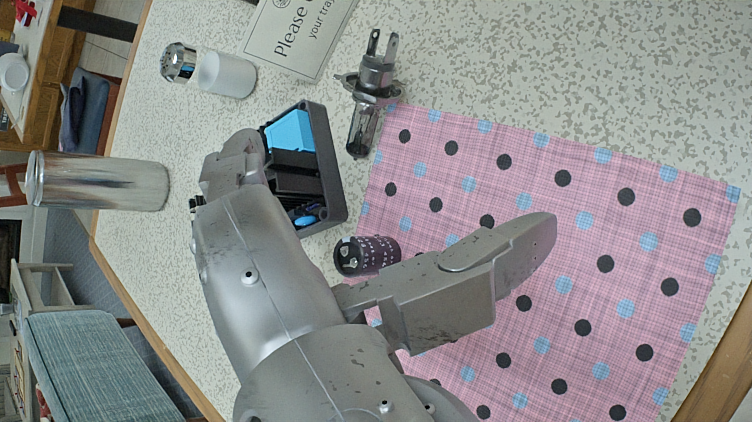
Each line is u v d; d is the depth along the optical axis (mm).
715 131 200
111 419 1423
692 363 202
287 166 318
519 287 263
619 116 232
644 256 221
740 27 189
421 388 114
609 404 227
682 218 209
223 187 192
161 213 520
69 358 1601
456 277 159
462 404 110
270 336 133
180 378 490
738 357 187
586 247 241
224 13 460
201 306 462
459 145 290
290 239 157
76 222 2809
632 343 222
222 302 141
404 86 318
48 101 2896
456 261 166
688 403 201
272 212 166
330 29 348
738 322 189
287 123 345
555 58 254
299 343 122
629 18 227
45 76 2799
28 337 1630
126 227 584
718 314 196
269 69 407
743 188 191
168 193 508
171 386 1951
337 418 100
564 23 250
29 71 1110
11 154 3231
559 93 253
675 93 213
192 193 478
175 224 498
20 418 2765
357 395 105
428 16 308
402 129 317
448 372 289
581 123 245
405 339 169
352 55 348
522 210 264
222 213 168
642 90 224
